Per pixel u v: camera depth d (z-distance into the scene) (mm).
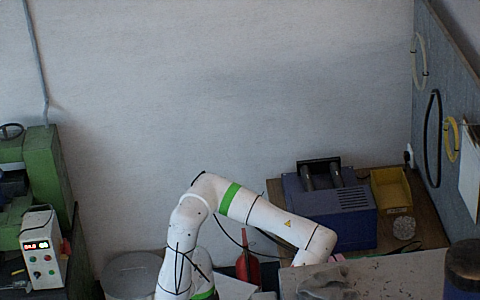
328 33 3668
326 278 2397
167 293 3113
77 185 4012
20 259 3647
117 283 4048
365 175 3960
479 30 2939
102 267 4298
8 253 3687
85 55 3644
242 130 3909
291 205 3515
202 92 3786
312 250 2918
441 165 3388
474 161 2811
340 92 3834
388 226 3639
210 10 3572
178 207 2929
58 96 3744
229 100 3818
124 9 3541
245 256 4042
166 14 3567
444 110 3246
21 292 3468
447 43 3087
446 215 3398
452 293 2069
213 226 4201
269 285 4442
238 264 4109
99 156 3931
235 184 3036
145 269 4076
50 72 3676
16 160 3616
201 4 3554
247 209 2986
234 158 3990
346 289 2398
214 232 4222
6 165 3922
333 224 3440
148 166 3981
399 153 4040
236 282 3514
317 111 3881
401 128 3963
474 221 2884
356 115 3907
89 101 3769
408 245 3412
